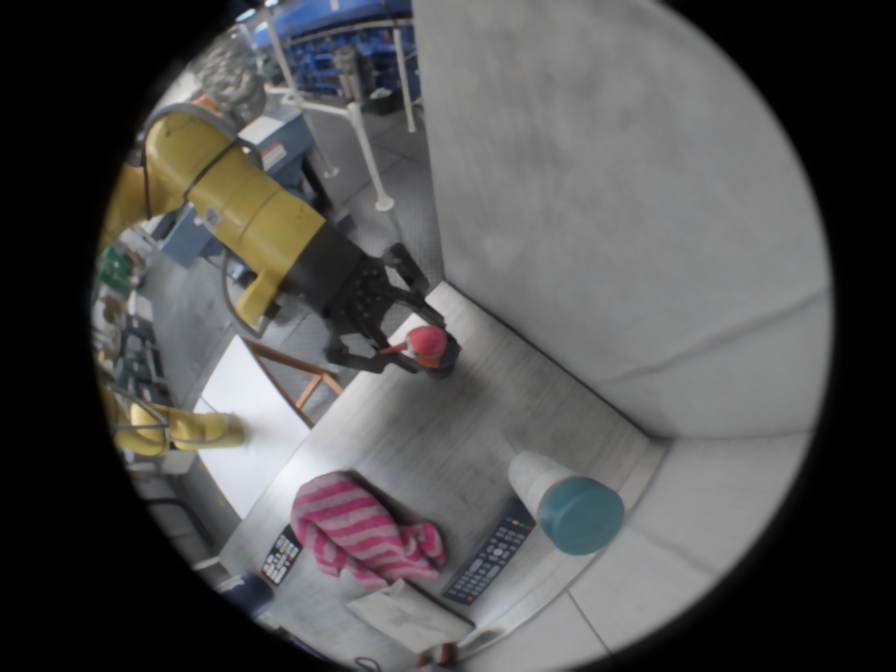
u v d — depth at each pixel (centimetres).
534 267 24.1
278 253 16.3
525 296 29.7
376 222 156.1
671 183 9.3
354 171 176.1
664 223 11.3
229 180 12.7
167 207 11.9
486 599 24.1
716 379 15.2
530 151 14.1
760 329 9.3
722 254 9.4
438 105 14.9
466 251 30.8
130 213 7.6
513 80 10.3
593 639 9.7
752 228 6.9
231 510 89.5
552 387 36.4
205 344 127.8
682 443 25.9
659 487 24.1
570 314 26.0
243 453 47.2
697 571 8.8
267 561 22.6
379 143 189.0
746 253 8.0
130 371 76.7
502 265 27.9
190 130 8.5
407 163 176.6
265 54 237.5
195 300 140.4
